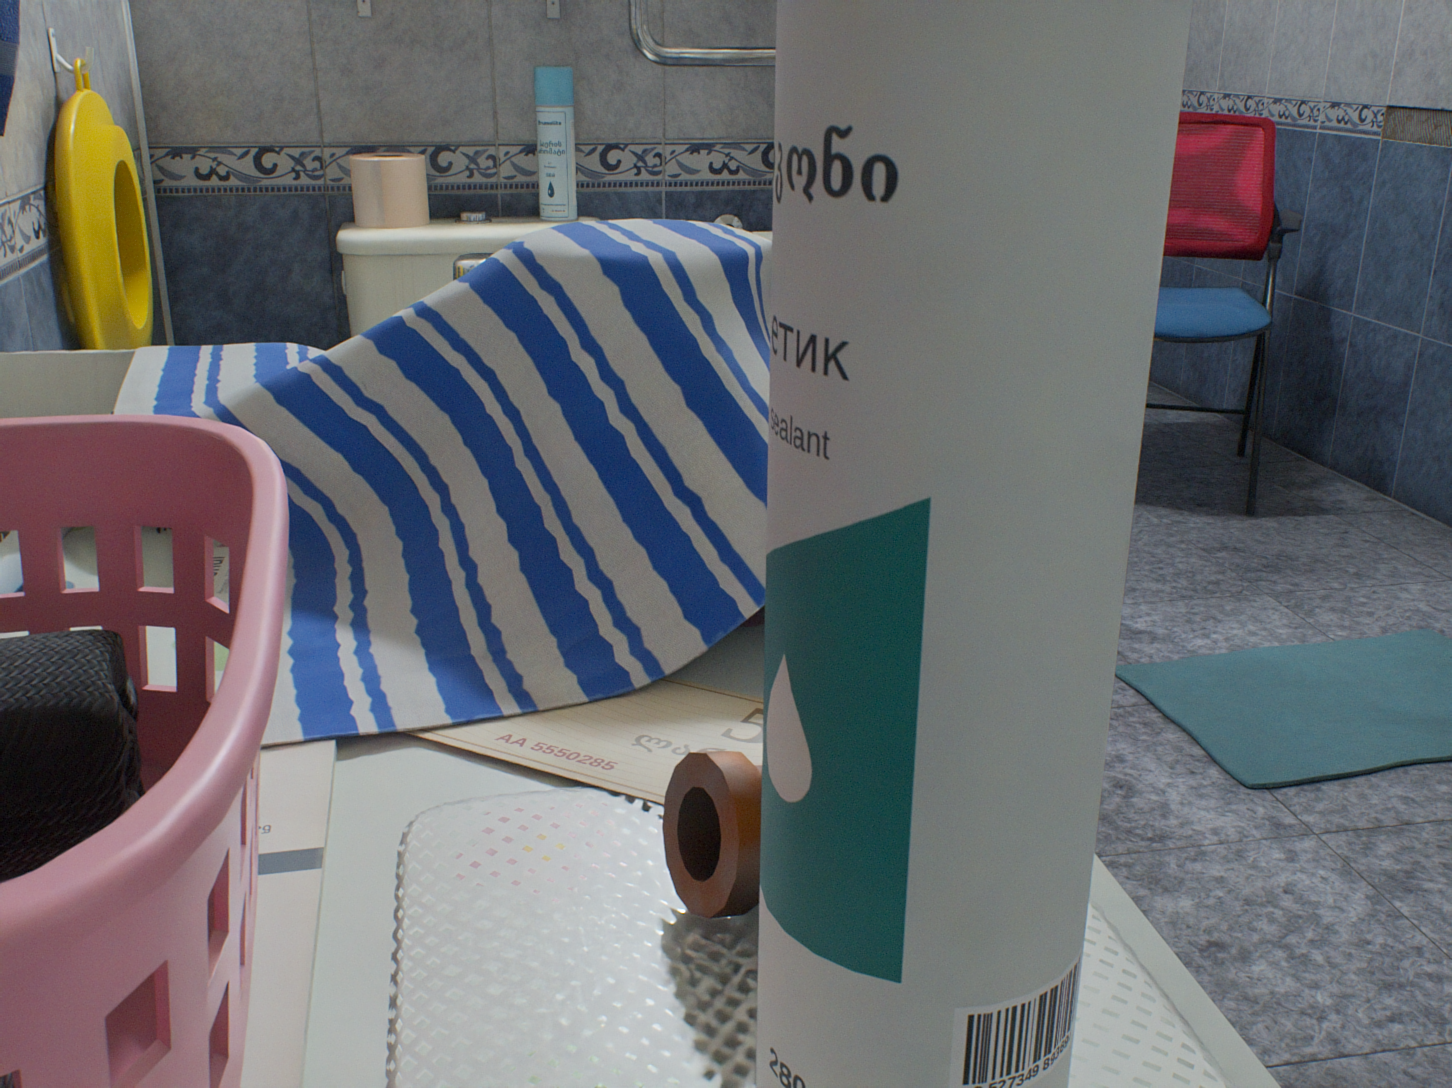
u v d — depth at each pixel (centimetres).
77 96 158.0
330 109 206.3
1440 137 305.5
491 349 47.1
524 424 45.5
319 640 41.7
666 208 220.4
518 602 42.3
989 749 18.2
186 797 16.0
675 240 47.4
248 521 28.3
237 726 17.6
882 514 17.3
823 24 16.1
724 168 219.9
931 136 15.7
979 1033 19.8
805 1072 20.9
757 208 223.1
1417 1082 146.9
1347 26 332.9
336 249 213.2
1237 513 318.1
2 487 30.9
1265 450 366.7
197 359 61.1
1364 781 205.2
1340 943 168.9
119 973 16.0
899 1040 19.8
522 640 41.0
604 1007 26.1
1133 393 17.6
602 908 28.9
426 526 46.6
